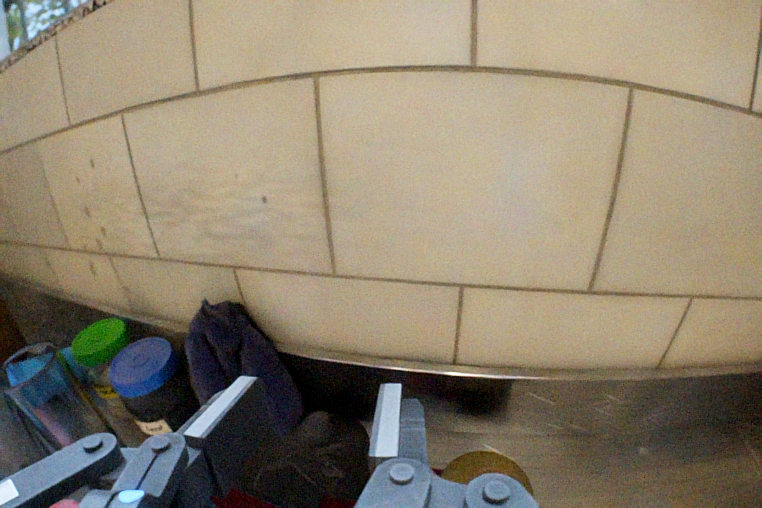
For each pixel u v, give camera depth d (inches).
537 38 6.25
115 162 9.40
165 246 10.74
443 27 6.47
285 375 10.78
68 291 13.96
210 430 2.71
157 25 7.02
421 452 2.81
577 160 7.35
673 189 7.15
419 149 7.90
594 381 9.77
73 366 11.73
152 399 9.81
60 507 6.10
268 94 7.73
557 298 9.18
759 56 5.06
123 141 8.96
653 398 9.83
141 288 12.17
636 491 8.67
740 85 5.52
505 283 9.23
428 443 11.52
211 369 9.61
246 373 10.48
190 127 8.43
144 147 8.96
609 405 10.23
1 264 15.29
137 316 12.66
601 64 6.22
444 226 8.74
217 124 8.29
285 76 7.51
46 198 10.98
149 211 10.13
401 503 1.99
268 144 8.38
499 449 11.11
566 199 7.85
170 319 12.68
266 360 10.49
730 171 6.54
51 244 12.43
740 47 5.10
